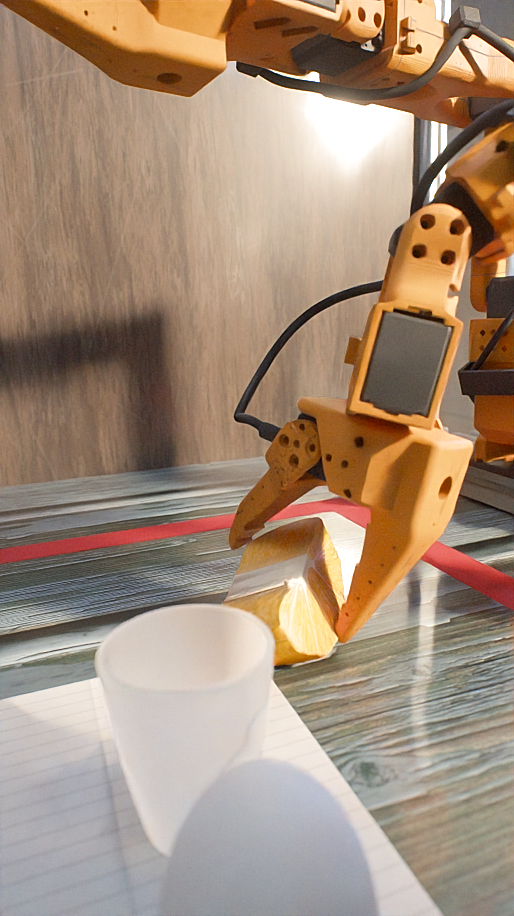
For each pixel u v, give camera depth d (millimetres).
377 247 659
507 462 441
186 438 622
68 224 545
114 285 569
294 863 106
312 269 637
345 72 298
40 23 215
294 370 651
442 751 203
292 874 105
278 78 298
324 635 250
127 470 606
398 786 189
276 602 234
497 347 393
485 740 208
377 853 165
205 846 110
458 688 237
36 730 220
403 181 655
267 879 104
